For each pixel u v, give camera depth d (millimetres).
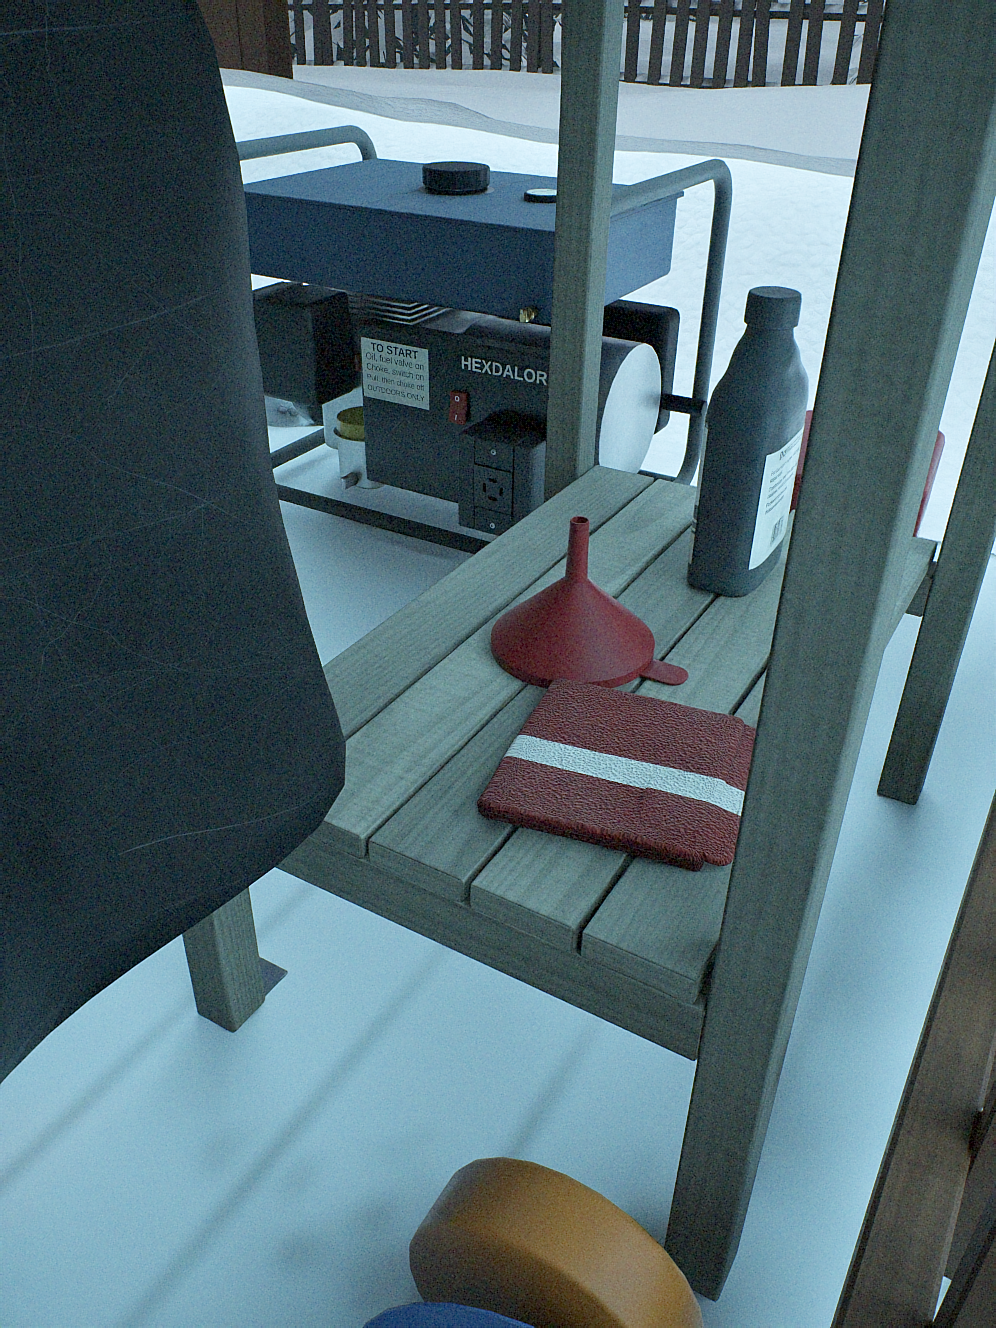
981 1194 565
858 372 358
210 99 454
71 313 411
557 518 985
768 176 2099
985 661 1276
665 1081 783
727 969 517
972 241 330
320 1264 668
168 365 434
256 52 3531
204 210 454
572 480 1075
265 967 863
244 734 530
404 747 689
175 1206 698
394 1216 695
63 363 410
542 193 1339
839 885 956
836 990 856
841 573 394
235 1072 784
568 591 759
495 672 765
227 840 538
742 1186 587
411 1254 587
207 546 470
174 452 442
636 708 701
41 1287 654
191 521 458
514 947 591
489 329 1480
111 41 422
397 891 622
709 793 632
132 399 425
